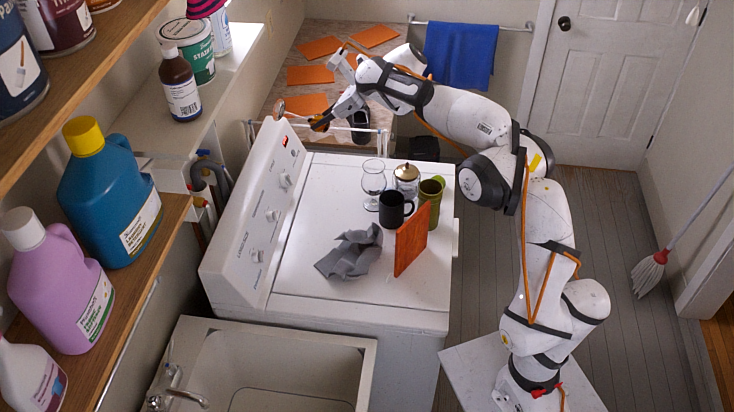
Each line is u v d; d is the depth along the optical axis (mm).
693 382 2278
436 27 2662
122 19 822
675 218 2675
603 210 3017
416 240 1575
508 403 1316
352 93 1443
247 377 1725
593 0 2524
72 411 809
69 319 816
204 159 1530
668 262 2684
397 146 3352
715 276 2267
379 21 2780
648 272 2526
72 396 826
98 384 842
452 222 1741
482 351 1432
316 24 2759
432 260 1634
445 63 2787
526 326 1042
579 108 2972
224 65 1350
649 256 2550
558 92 2928
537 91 2936
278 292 1567
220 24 1314
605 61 2742
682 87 2700
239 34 1461
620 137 3074
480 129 1072
